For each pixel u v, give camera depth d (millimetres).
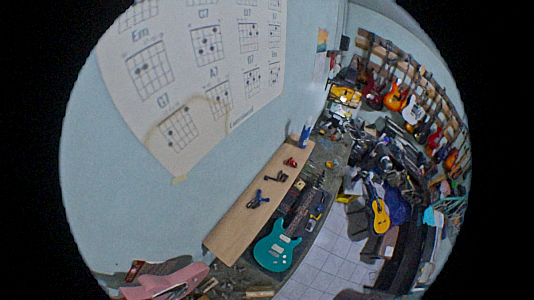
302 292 1098
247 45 221
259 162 660
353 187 1467
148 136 157
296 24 279
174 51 114
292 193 1158
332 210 1776
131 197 155
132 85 89
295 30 301
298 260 824
